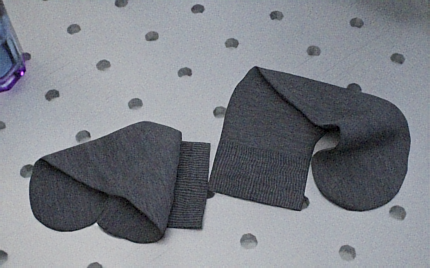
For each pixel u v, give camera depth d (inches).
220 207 18.28
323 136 19.37
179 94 20.31
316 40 21.24
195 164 18.91
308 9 21.93
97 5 22.32
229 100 20.06
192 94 20.29
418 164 18.79
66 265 17.54
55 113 20.08
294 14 21.84
